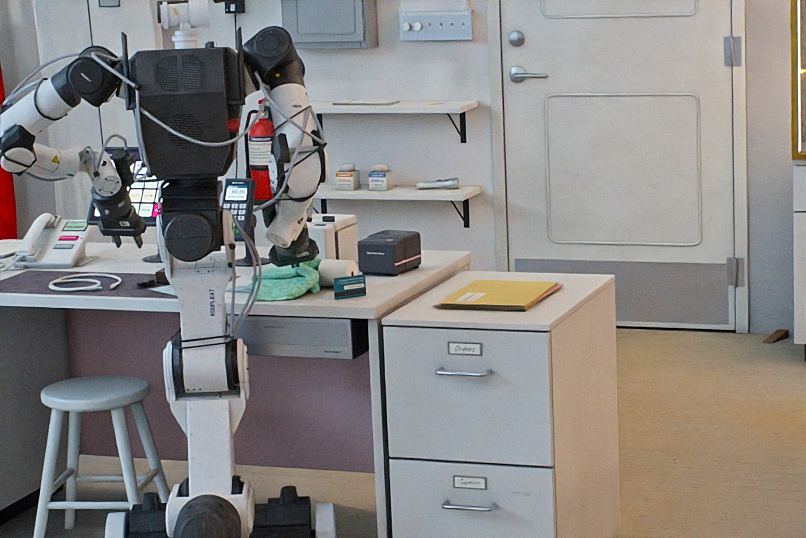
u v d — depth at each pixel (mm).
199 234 4695
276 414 5955
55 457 5508
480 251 8203
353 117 8283
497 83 8031
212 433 5005
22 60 8763
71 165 5011
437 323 4942
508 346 4889
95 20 8375
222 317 4952
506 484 4959
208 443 5001
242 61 4761
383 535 5123
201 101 4685
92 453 6198
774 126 7698
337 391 5872
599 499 5321
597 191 7983
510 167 8089
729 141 7765
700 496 5864
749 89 7704
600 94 7900
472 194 8037
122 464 5476
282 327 5085
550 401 4881
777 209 7754
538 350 4864
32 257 5683
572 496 5077
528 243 8123
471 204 8178
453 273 5543
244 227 5510
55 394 5513
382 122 8243
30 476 5966
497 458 4954
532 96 8002
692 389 7069
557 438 4937
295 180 4736
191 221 4691
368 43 8081
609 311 5367
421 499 5046
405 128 8214
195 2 4845
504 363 4901
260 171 8298
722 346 7682
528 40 7964
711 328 7929
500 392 4919
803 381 7112
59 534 5773
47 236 5795
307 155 4723
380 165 8127
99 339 6113
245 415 5991
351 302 5050
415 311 5057
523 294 5122
